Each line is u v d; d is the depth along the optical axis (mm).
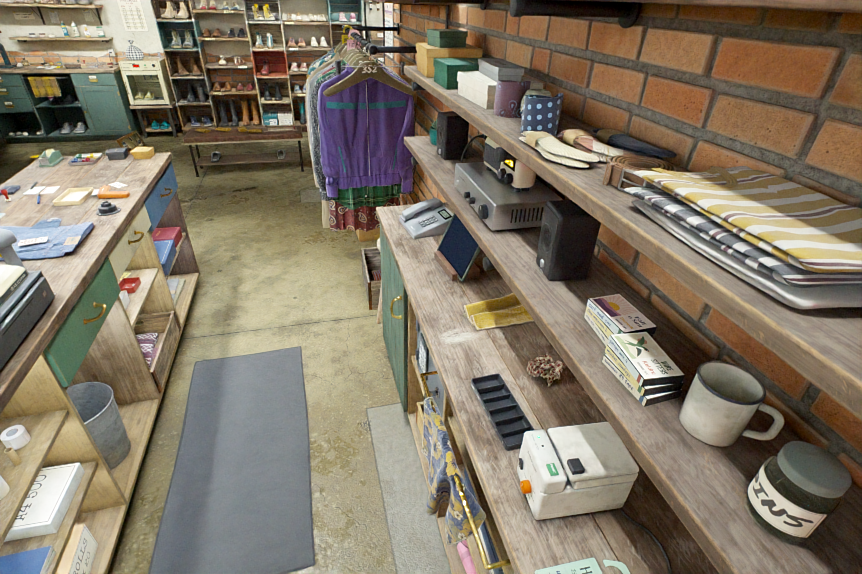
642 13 904
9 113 5884
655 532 898
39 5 5277
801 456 526
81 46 5802
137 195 2185
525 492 905
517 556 853
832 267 418
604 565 844
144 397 2189
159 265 2437
